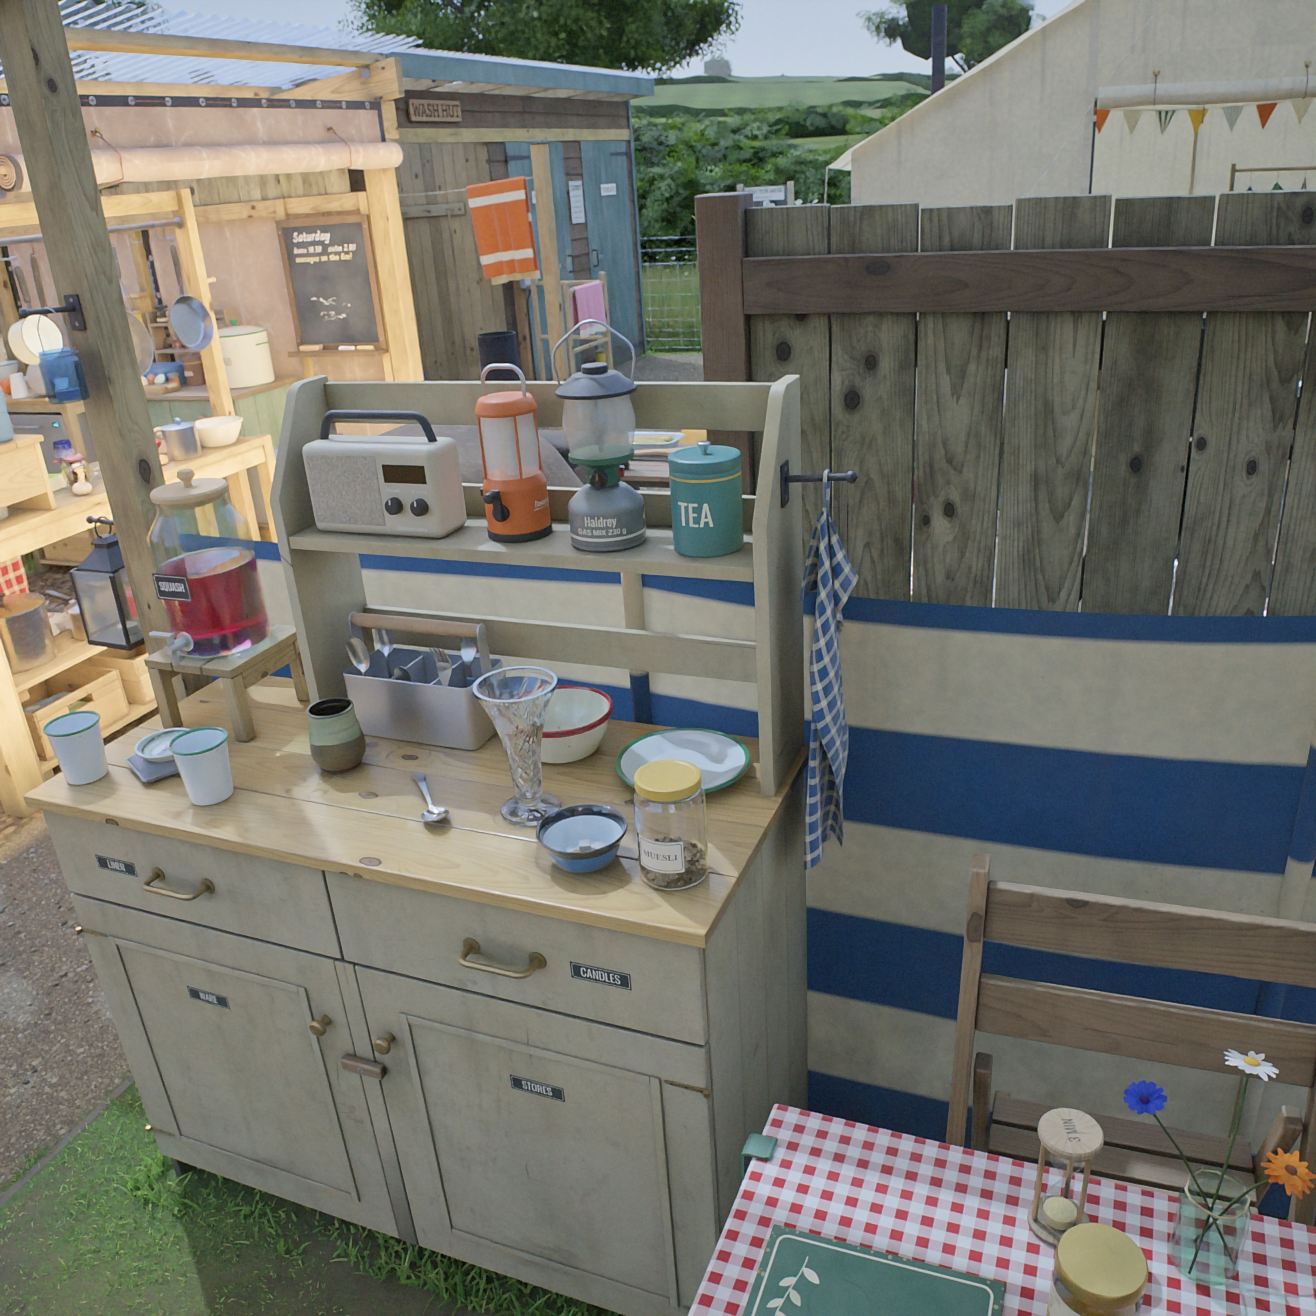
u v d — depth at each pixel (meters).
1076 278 1.479
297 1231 1.968
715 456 1.496
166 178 3.578
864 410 1.680
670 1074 1.461
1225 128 8.416
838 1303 1.000
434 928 1.519
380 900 1.538
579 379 1.499
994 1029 1.434
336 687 1.900
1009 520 1.664
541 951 1.459
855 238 1.586
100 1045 2.460
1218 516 1.551
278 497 1.724
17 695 3.439
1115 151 8.773
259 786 1.724
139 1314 1.841
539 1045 1.535
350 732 1.724
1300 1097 1.712
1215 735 1.520
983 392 1.605
